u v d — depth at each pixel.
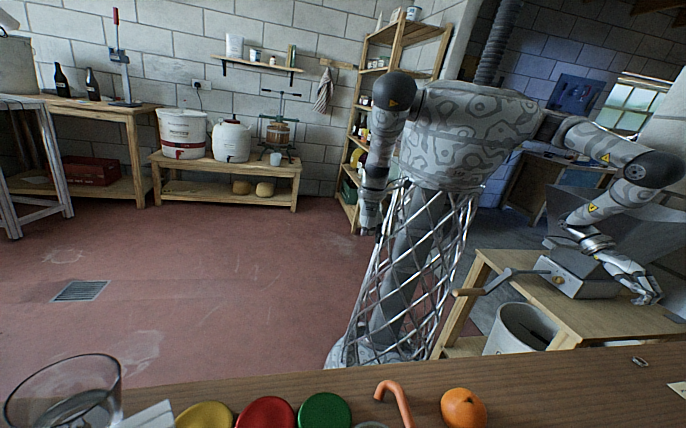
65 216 2.096
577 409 0.459
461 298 1.046
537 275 0.875
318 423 0.371
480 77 0.670
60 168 1.965
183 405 0.378
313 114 2.909
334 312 1.618
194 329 1.375
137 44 2.382
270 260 1.998
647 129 0.904
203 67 2.540
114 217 2.229
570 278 0.791
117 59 2.055
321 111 2.820
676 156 0.487
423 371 0.478
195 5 2.345
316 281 1.856
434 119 0.658
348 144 3.128
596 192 0.877
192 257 1.898
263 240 2.235
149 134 2.692
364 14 2.605
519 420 0.427
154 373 1.158
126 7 2.270
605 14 3.054
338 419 0.379
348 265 2.085
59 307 1.390
